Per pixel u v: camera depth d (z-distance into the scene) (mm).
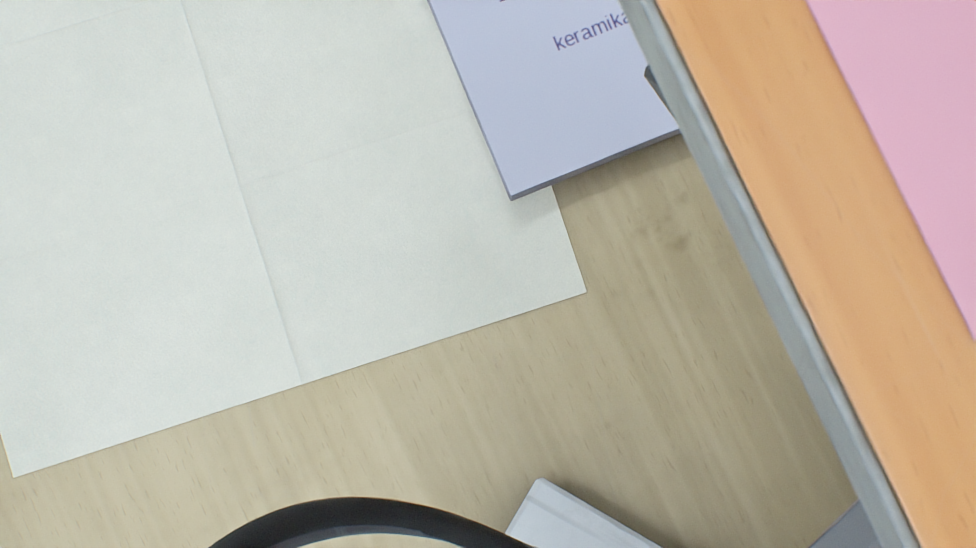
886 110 378
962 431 372
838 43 379
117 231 862
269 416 854
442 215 864
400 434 853
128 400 854
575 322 859
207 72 870
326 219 863
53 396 854
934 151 377
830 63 379
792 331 379
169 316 858
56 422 853
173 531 848
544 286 860
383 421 854
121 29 872
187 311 859
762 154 377
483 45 862
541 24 864
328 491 850
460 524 625
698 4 381
